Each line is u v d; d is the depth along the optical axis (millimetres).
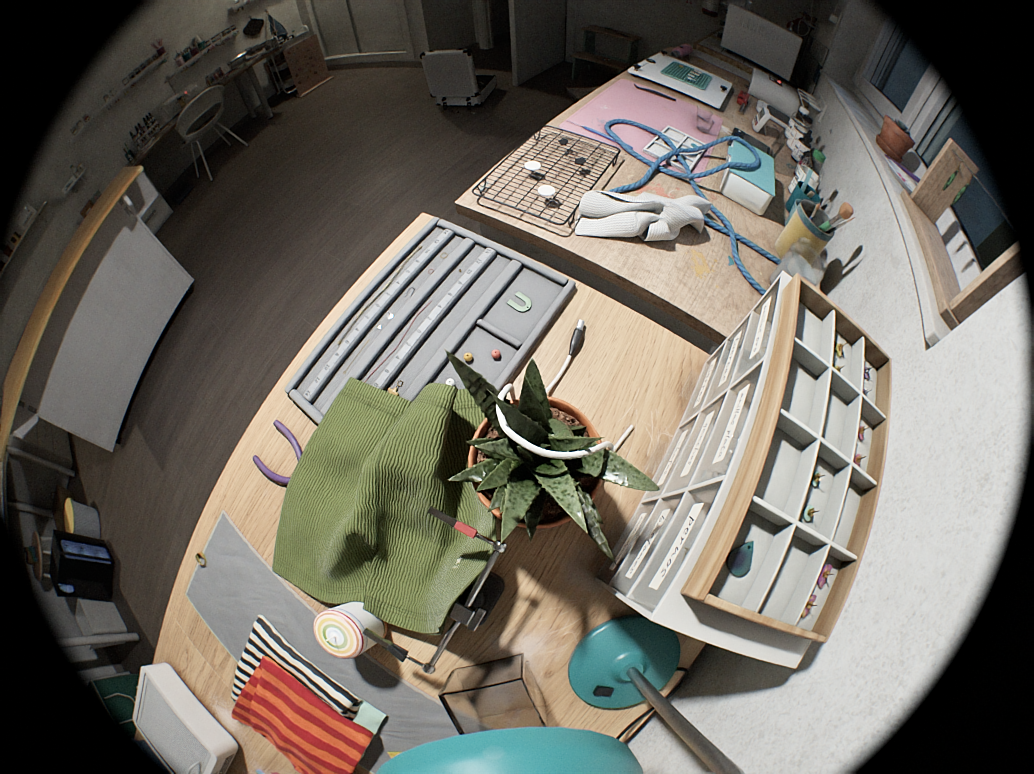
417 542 364
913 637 63
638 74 729
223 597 326
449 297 461
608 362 435
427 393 366
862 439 186
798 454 192
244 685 251
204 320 1433
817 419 188
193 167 2204
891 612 99
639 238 505
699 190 537
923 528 111
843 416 198
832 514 163
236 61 1720
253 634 294
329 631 259
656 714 289
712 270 483
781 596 157
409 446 349
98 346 896
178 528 1043
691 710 242
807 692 123
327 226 1579
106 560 830
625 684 276
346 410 408
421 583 344
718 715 198
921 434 157
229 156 2132
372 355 437
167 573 948
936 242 187
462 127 1840
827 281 495
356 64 2501
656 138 598
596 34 1898
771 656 143
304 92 2432
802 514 176
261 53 1762
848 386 191
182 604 310
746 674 218
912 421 178
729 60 861
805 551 166
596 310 462
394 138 1844
